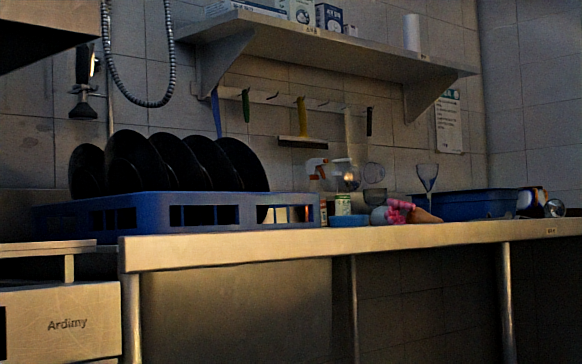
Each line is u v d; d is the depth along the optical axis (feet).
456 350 10.758
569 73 10.895
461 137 11.272
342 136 9.283
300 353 5.495
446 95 11.059
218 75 7.484
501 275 7.475
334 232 5.446
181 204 4.814
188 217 5.205
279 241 5.035
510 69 11.547
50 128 6.462
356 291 8.840
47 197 6.330
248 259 4.821
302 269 5.545
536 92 11.246
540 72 11.205
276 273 5.350
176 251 4.415
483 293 11.413
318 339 5.641
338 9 8.458
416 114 10.169
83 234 5.178
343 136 9.297
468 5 11.745
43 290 3.816
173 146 5.135
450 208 8.910
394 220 7.012
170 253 4.383
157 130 7.272
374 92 9.823
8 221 6.070
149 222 4.673
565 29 10.945
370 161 9.487
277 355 5.325
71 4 4.150
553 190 11.041
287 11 7.832
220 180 5.304
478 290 11.315
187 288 4.773
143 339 4.578
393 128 10.065
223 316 4.979
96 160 5.543
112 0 7.015
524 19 11.395
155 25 7.351
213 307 4.921
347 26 8.609
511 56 11.538
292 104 8.648
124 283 4.293
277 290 5.350
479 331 11.247
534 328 11.221
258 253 4.888
